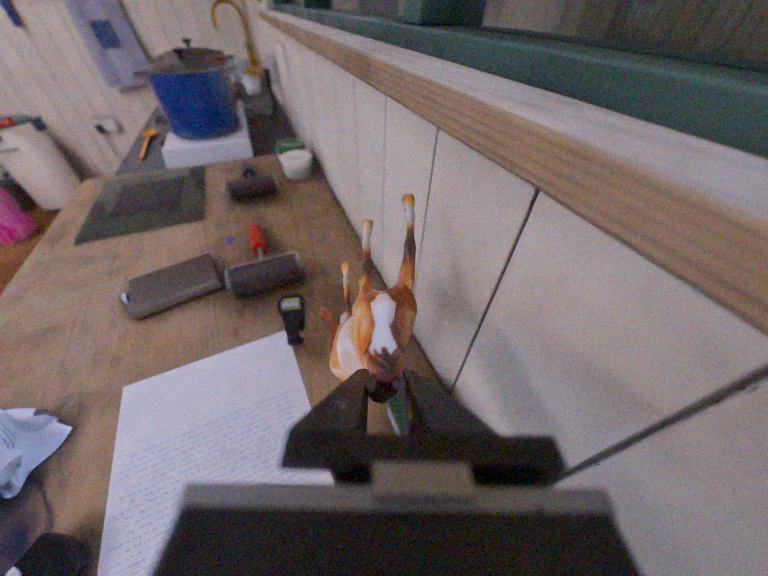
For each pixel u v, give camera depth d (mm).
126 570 248
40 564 233
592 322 156
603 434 167
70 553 239
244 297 478
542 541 60
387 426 338
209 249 567
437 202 277
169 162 920
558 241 164
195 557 57
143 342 414
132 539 263
